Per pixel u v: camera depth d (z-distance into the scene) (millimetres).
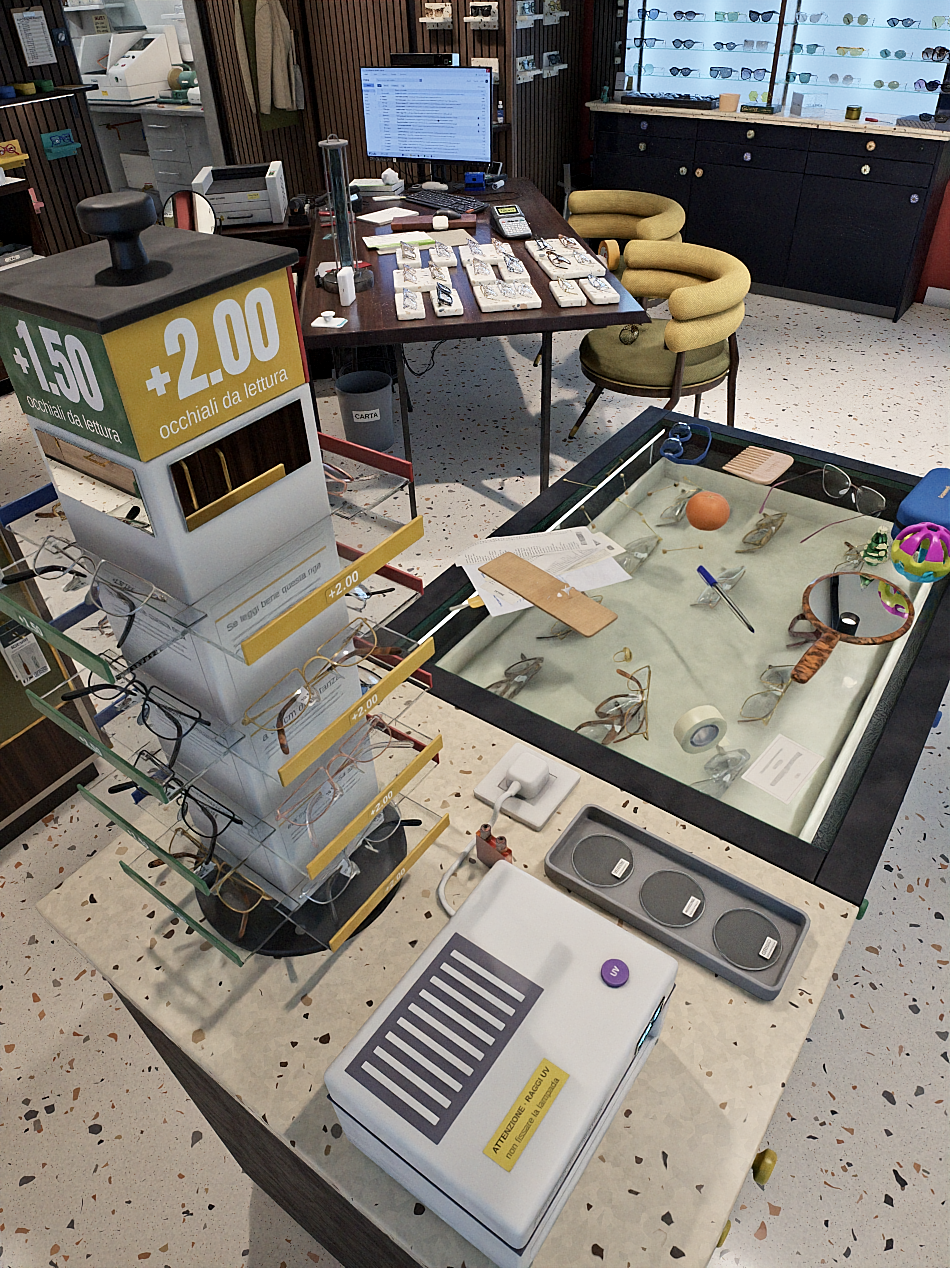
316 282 2603
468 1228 524
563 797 845
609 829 818
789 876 773
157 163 5579
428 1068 527
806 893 758
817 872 775
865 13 3906
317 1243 1274
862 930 1659
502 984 569
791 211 4290
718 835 812
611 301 2396
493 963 582
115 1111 1435
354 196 3399
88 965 1654
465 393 3734
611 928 601
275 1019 684
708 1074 638
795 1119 1391
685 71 4382
